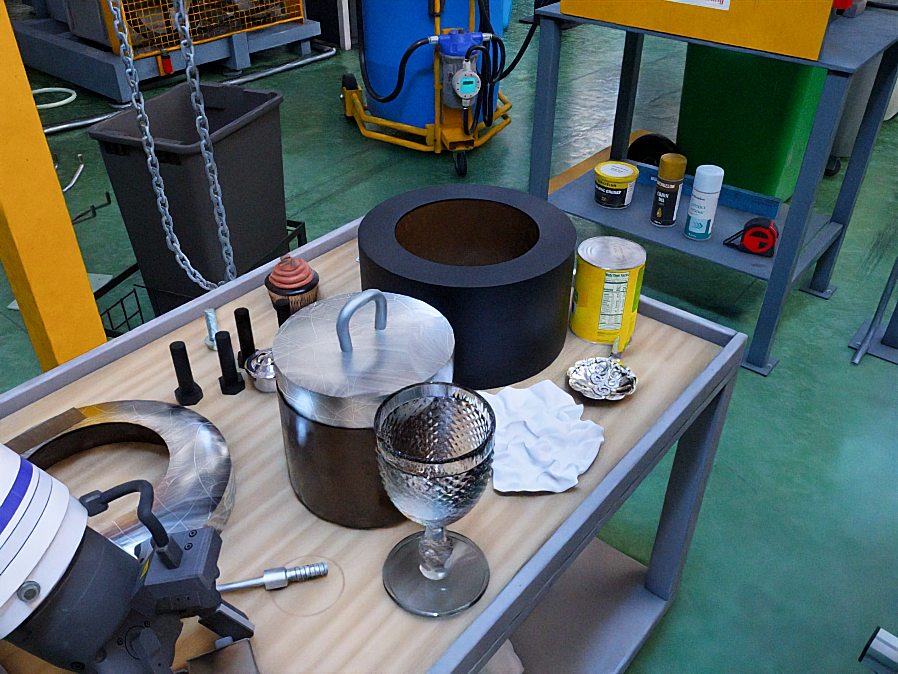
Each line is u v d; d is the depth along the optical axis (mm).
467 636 575
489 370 823
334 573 642
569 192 2173
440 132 2784
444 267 792
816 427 1711
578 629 1090
